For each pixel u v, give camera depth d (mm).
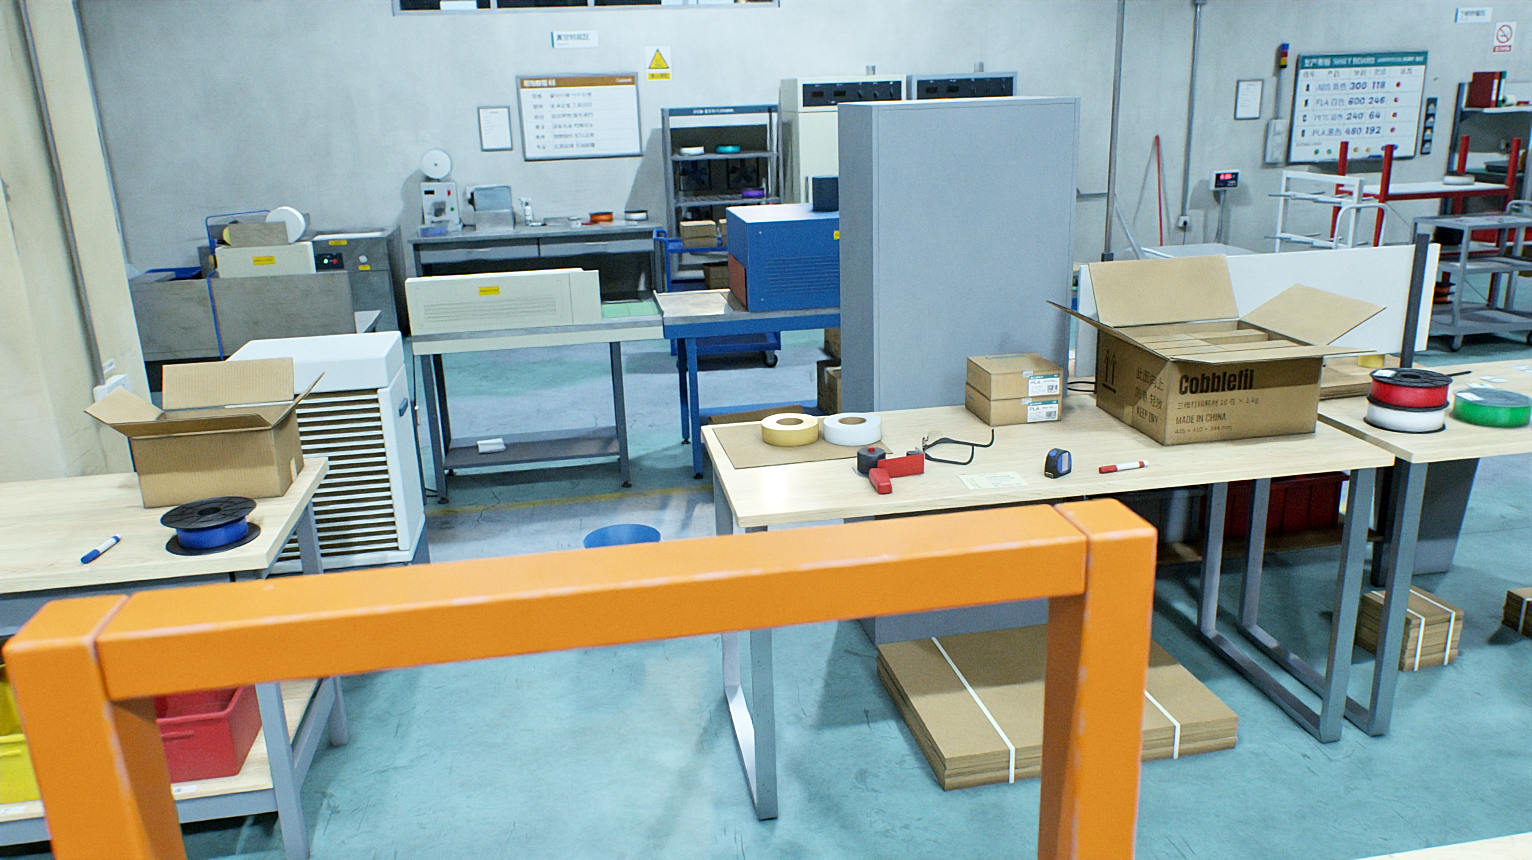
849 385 3827
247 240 4837
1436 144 10408
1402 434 3038
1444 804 2886
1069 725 1119
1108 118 9801
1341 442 2990
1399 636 3093
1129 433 3124
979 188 3384
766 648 2767
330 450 3637
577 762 3193
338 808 3023
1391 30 10022
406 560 3764
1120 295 3349
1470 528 4582
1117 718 1101
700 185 9276
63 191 3274
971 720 3144
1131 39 9641
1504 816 2833
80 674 912
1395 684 3138
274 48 8528
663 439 6096
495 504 5217
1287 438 3037
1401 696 3385
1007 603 3803
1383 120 10229
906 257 3405
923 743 3167
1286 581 4166
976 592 1034
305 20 8511
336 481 3654
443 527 4961
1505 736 3167
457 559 4615
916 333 3478
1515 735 3170
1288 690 3383
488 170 9038
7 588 2427
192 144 8615
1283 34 9861
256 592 979
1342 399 3374
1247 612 3772
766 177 9435
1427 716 3277
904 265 3410
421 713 3474
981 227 3419
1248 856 2720
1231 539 4053
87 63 8311
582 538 4787
